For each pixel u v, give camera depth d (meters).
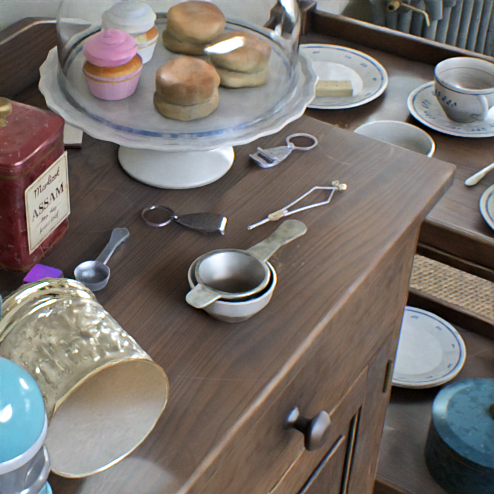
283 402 0.975
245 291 0.954
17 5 1.280
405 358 1.782
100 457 0.814
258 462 0.975
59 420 0.766
